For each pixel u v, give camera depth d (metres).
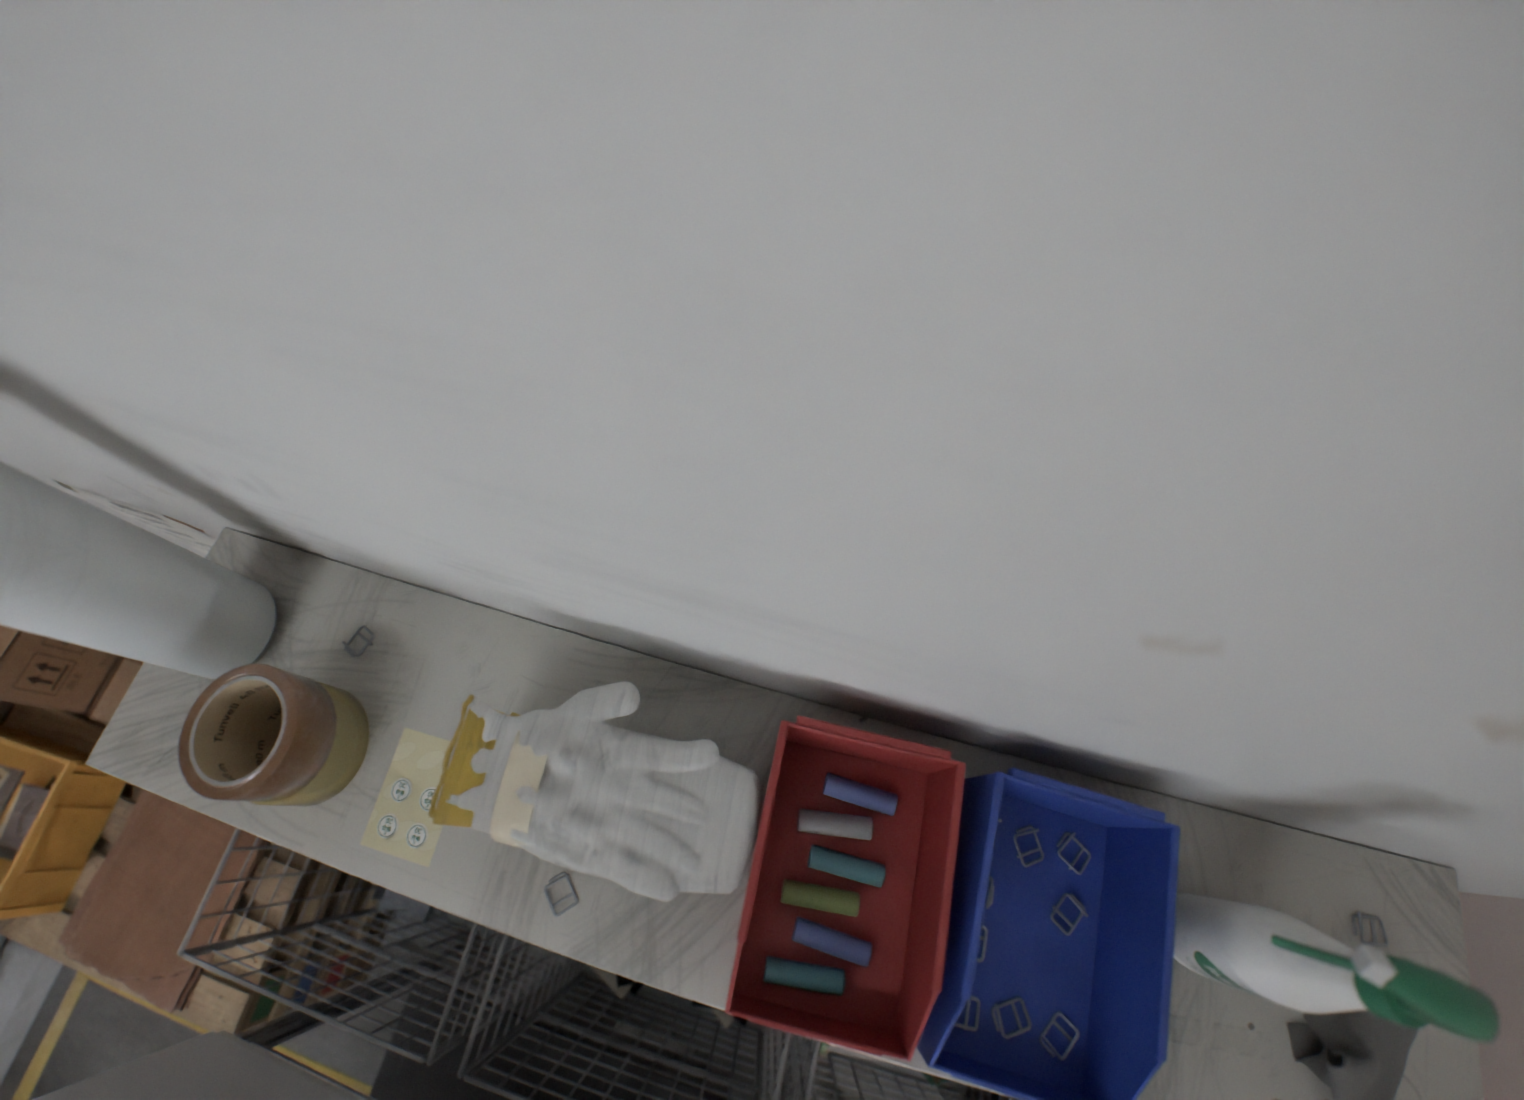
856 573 0.262
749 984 0.460
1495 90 0.067
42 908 1.269
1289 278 0.096
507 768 0.434
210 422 0.319
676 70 0.095
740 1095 1.609
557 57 0.097
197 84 0.119
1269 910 0.393
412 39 0.100
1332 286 0.095
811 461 0.192
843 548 0.243
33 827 1.228
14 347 0.298
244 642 0.529
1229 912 0.406
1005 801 0.510
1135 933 0.423
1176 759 0.400
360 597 0.584
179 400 0.301
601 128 0.107
